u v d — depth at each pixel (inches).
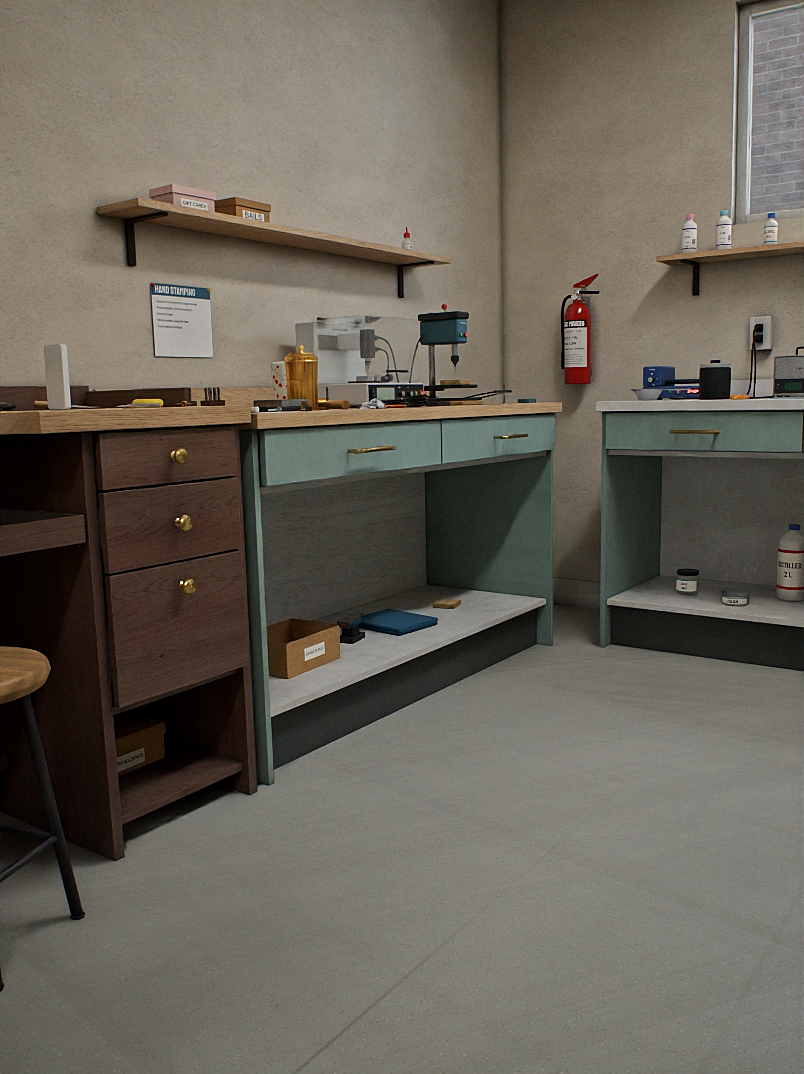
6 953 62.49
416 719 107.06
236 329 111.82
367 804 84.84
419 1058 51.75
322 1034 53.92
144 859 75.34
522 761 94.00
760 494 140.62
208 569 80.14
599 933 63.50
